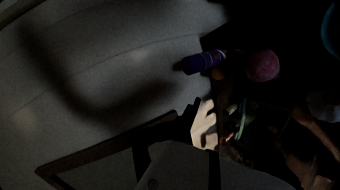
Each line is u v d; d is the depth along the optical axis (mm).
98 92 226
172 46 273
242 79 209
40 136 168
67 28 157
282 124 130
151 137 67
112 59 223
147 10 222
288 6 60
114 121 257
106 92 234
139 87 265
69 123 206
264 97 164
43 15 117
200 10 277
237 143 305
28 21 100
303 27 56
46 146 179
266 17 97
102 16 185
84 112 220
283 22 78
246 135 80
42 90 159
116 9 193
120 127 267
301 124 93
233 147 337
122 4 194
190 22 275
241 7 272
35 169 159
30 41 118
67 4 137
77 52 184
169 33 260
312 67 63
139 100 272
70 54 177
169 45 269
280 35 91
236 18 148
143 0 210
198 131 386
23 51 113
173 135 76
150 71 266
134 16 215
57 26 143
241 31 154
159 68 274
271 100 147
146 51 250
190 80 318
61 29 150
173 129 73
